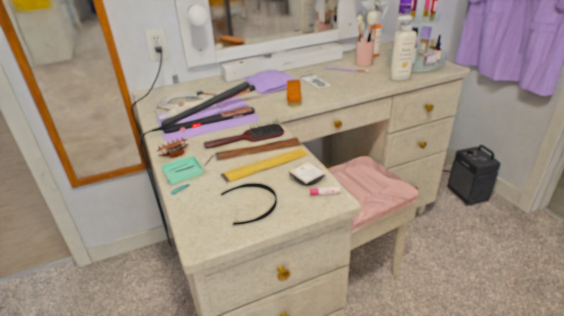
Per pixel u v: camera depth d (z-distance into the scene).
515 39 1.680
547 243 1.718
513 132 1.856
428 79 1.412
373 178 1.396
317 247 0.870
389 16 1.748
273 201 0.869
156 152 1.076
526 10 1.598
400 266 1.564
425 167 1.677
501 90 1.858
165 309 1.531
